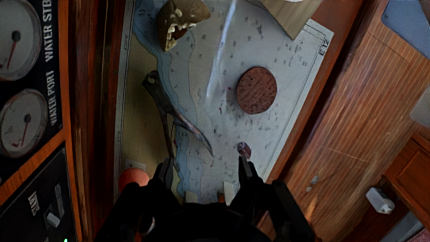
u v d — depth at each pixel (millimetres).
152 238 110
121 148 456
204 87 405
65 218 240
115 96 399
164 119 407
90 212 310
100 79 377
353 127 1549
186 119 417
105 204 538
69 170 235
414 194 1527
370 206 2103
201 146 468
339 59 389
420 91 1442
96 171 482
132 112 418
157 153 469
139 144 455
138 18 338
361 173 1820
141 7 330
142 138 448
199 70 389
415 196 1516
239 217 113
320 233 2237
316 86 421
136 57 368
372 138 1625
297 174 1729
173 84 398
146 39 355
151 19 340
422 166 1508
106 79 381
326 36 373
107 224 116
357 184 1891
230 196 490
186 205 138
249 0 338
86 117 234
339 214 2099
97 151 455
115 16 332
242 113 438
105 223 116
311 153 1633
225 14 346
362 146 1656
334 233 2281
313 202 1940
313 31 367
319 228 2181
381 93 1422
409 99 1469
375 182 1913
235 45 372
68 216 248
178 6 310
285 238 116
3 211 135
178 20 316
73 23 170
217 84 404
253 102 416
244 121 447
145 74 384
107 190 514
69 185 236
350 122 1523
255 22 355
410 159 1614
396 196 1841
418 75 1371
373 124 1554
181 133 449
